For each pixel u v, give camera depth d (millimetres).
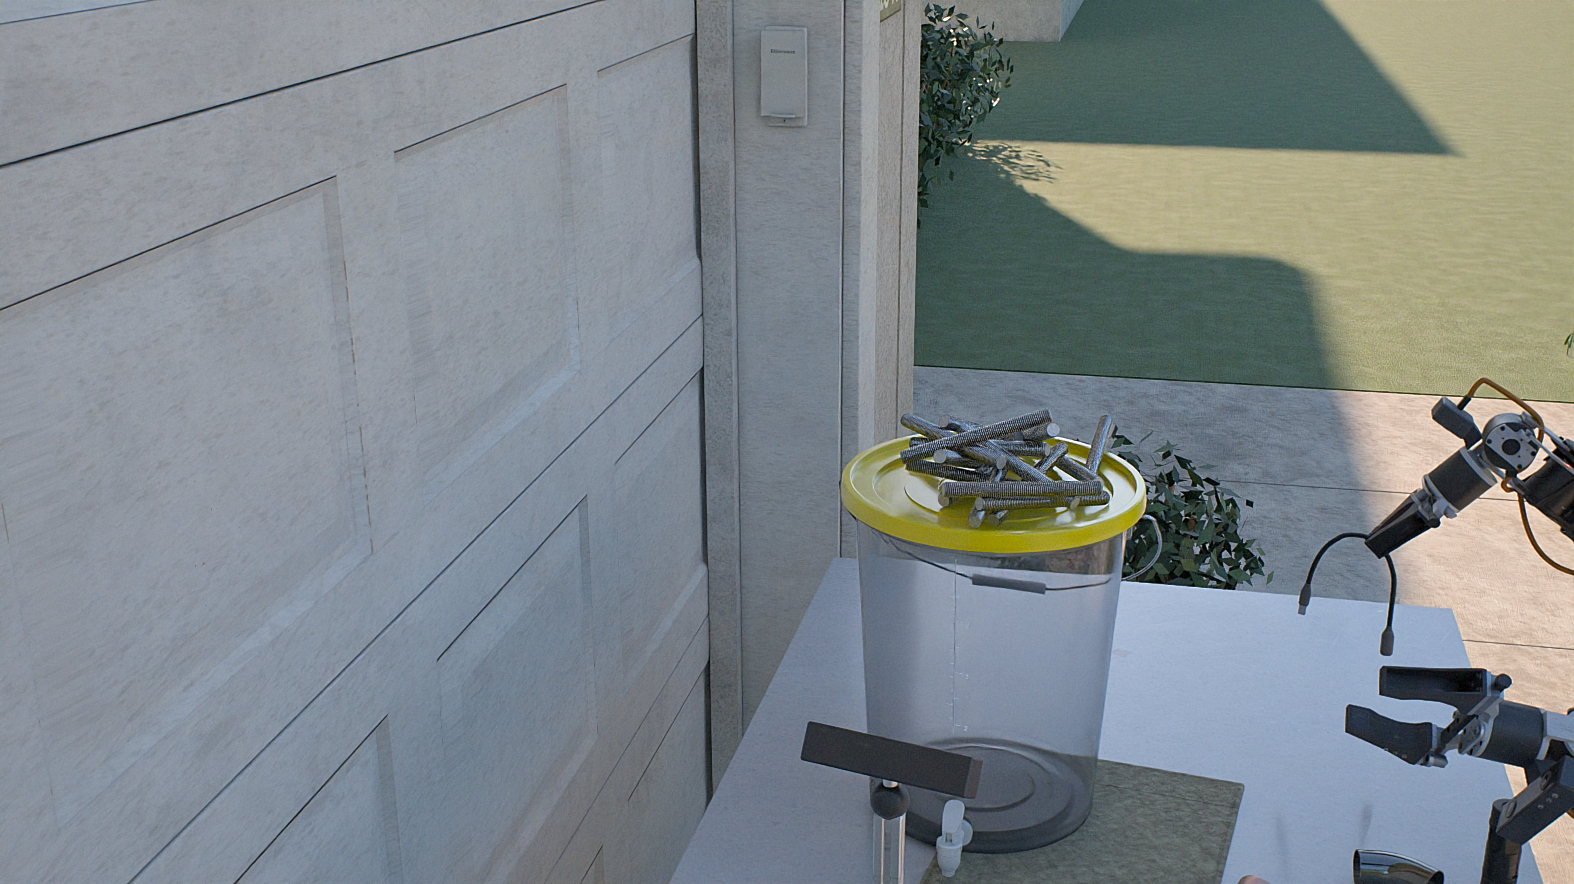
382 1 1582
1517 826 1535
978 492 1705
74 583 1179
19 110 1089
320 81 1477
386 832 1727
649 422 2526
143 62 1218
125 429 1227
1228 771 2024
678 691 2797
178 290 1291
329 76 1498
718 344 2794
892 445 1948
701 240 2742
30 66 1097
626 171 2344
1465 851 1863
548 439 2099
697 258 2752
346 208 1538
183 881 1339
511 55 1903
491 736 1979
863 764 1197
